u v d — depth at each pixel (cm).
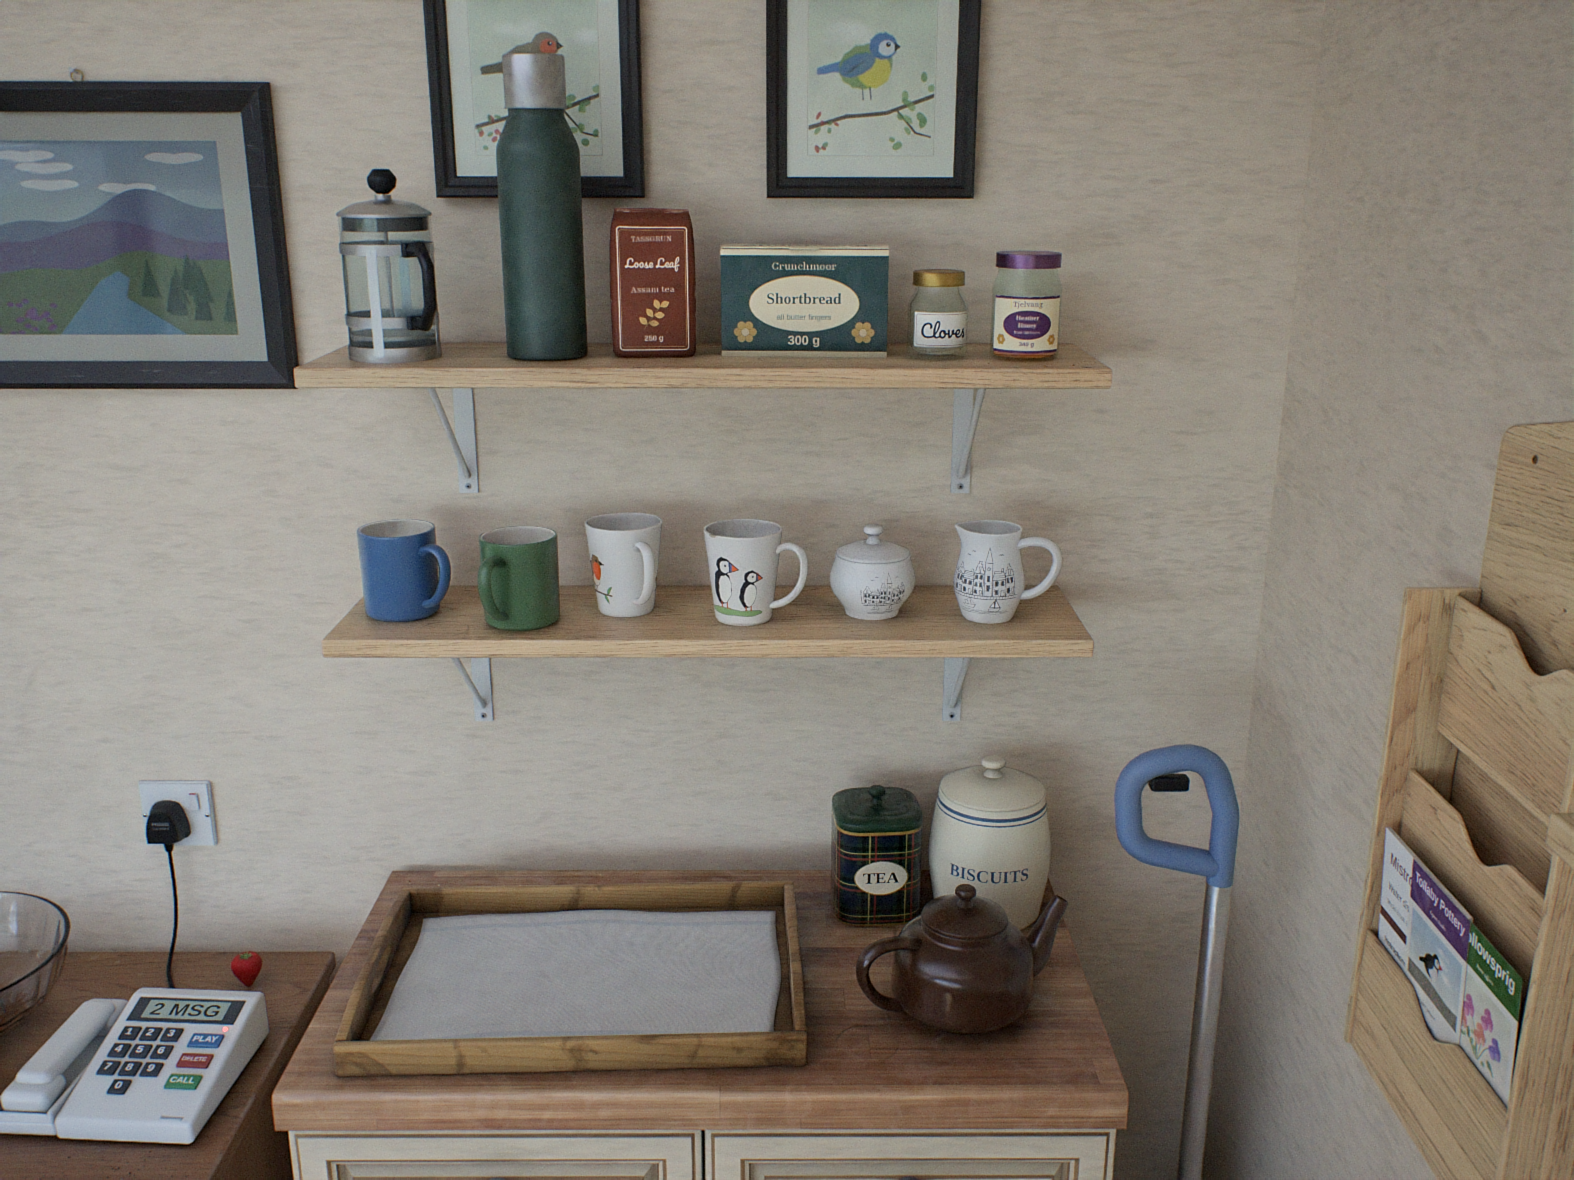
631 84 148.8
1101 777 175.1
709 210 154.9
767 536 149.5
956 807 159.2
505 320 145.8
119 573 166.6
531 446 162.4
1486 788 113.9
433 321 145.1
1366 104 138.6
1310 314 153.2
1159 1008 184.8
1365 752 138.8
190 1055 150.5
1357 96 140.7
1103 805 176.2
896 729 173.0
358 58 150.1
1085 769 174.7
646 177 153.8
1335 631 146.3
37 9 148.4
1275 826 164.0
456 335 158.7
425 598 154.2
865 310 146.4
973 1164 140.4
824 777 174.8
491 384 140.3
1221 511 165.2
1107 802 176.1
